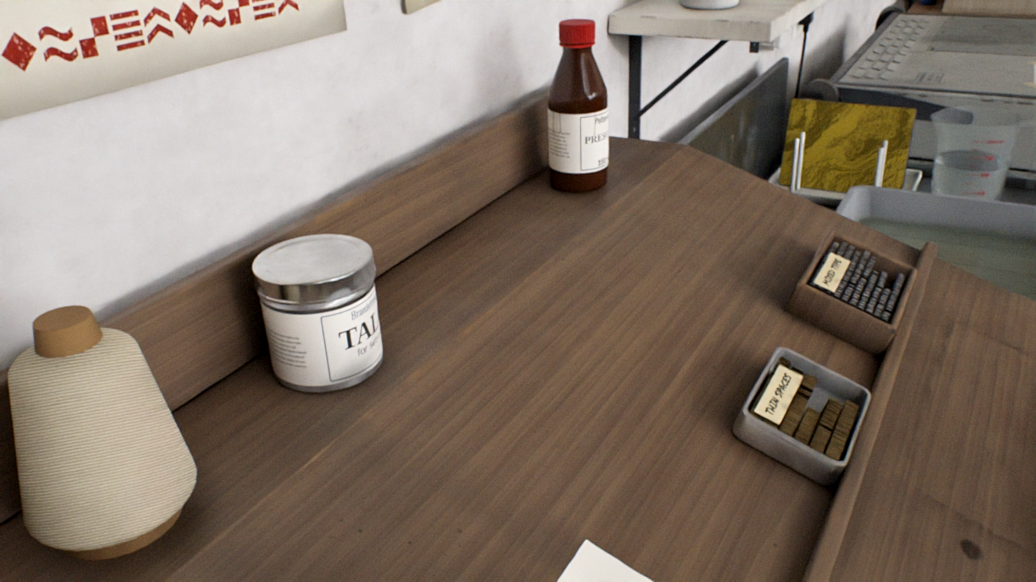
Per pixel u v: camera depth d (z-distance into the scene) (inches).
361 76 26.63
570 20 31.15
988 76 66.14
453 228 30.10
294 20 23.53
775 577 19.29
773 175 62.29
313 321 20.40
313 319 20.38
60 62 18.04
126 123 19.89
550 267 27.20
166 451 16.57
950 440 24.75
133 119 20.03
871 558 20.41
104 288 20.13
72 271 19.36
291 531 17.41
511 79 34.41
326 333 20.58
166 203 21.22
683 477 21.14
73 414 15.23
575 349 24.19
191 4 20.64
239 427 20.13
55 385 15.09
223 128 22.34
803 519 20.92
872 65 70.84
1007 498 23.27
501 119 31.80
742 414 22.36
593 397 22.75
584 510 19.59
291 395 21.23
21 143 17.87
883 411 24.38
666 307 26.89
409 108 28.99
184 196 21.65
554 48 37.06
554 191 32.86
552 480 20.10
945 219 52.74
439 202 29.04
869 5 103.24
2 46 17.02
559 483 20.07
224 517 17.39
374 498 18.53
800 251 31.81
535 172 34.61
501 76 33.72
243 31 22.14
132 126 20.04
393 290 26.06
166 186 21.13
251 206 23.64
